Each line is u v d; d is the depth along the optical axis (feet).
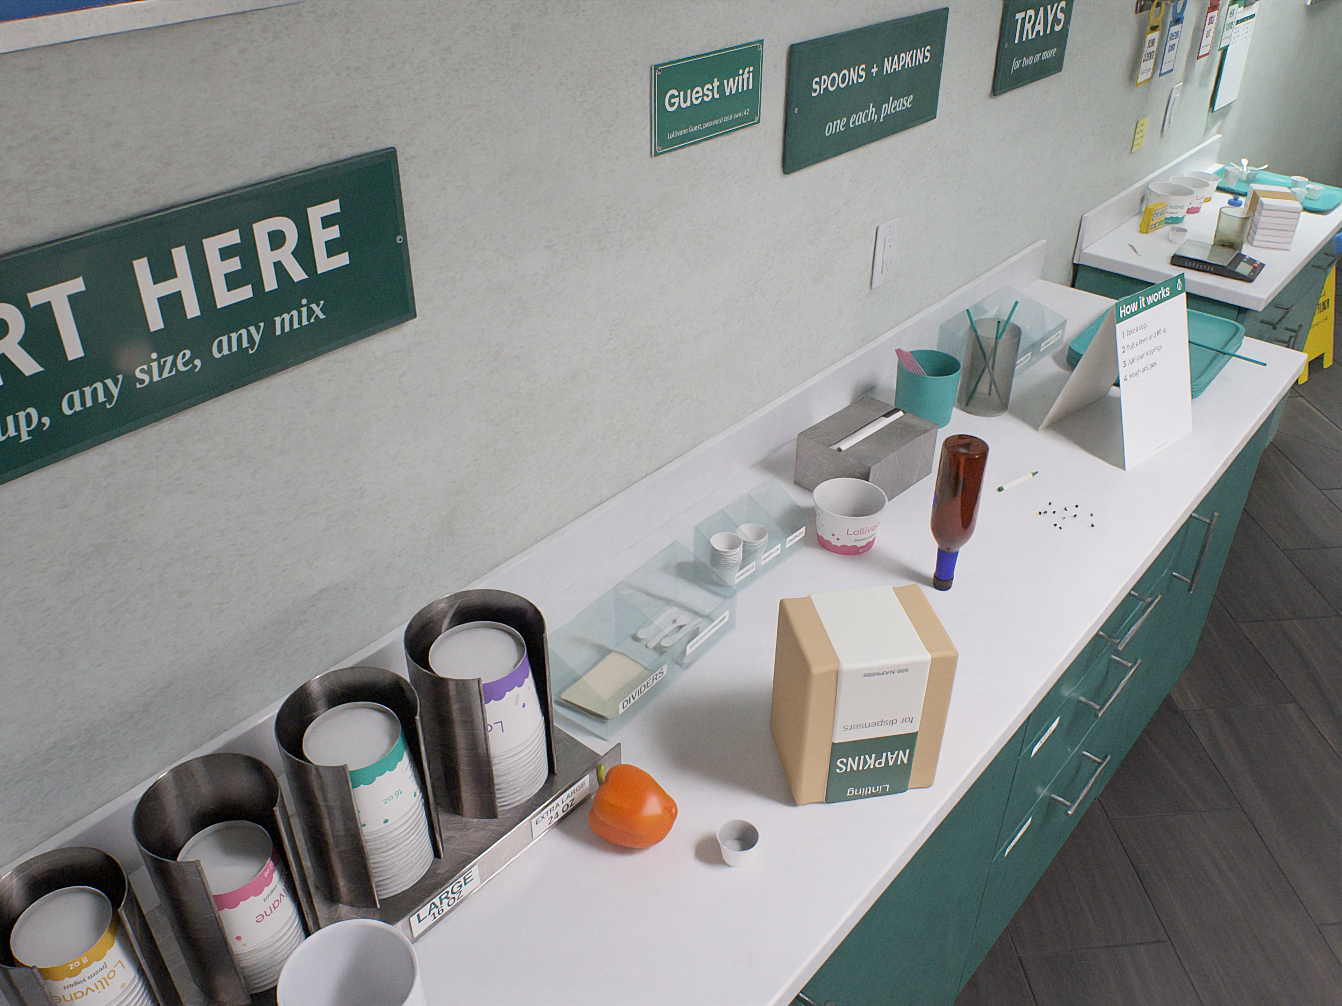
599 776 3.915
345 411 3.781
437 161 3.696
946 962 5.502
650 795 3.702
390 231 3.600
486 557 4.622
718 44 4.574
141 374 3.111
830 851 3.794
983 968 6.686
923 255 6.721
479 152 3.820
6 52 2.541
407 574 4.298
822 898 3.632
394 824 3.463
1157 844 7.472
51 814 3.435
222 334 3.265
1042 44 6.858
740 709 4.377
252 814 3.396
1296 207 8.599
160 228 2.999
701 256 5.012
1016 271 7.779
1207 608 8.247
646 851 3.792
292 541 3.804
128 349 3.054
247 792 3.341
